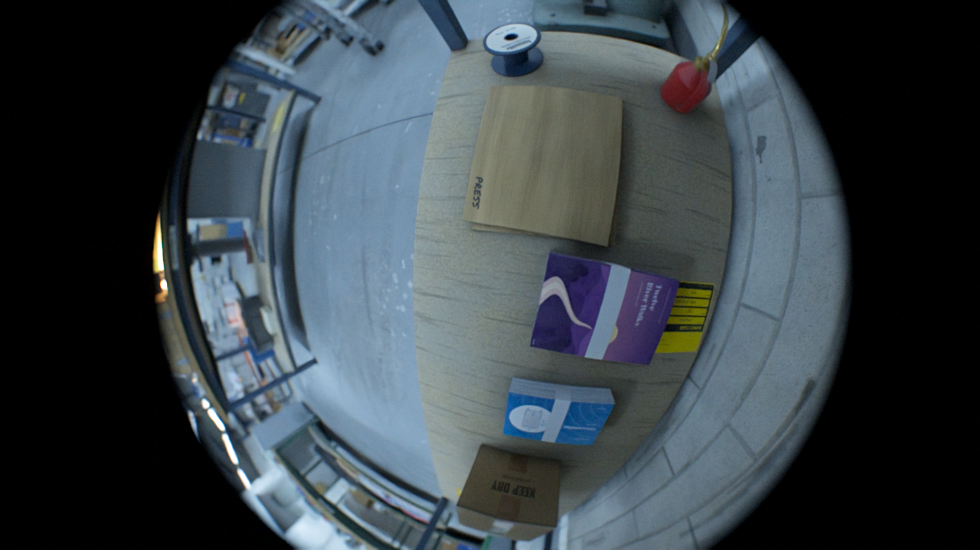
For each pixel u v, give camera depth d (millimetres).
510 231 314
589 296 257
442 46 479
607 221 266
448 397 421
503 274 340
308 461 1053
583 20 307
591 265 250
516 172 285
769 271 163
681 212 251
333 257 753
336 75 623
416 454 904
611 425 337
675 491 175
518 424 336
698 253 252
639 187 264
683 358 280
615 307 250
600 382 329
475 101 299
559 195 276
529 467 365
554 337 277
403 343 710
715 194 224
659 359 294
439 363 406
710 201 230
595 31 330
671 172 244
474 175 300
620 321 251
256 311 729
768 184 149
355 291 739
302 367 884
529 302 337
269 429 843
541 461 384
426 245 366
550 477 332
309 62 693
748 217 215
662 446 310
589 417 298
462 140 318
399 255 646
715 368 256
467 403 411
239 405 346
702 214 239
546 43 242
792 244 111
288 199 847
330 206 717
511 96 263
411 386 750
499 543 884
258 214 650
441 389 421
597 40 216
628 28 276
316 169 725
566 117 251
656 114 228
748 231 218
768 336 144
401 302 676
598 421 296
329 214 725
